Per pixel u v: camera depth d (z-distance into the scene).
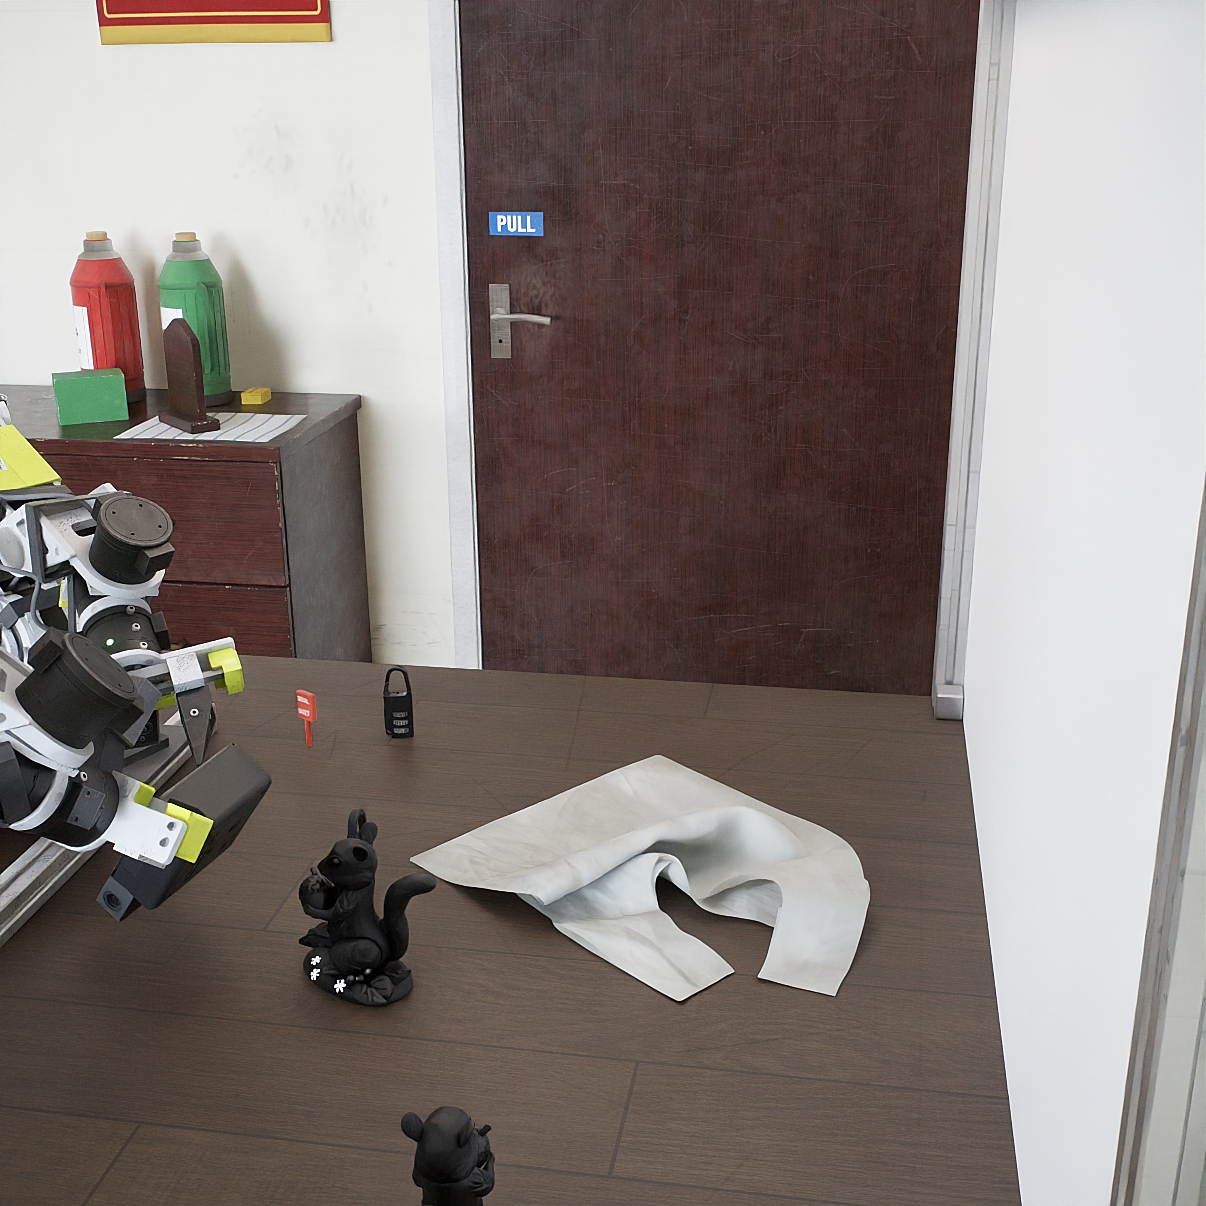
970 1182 0.904
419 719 1.553
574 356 3.099
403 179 3.037
